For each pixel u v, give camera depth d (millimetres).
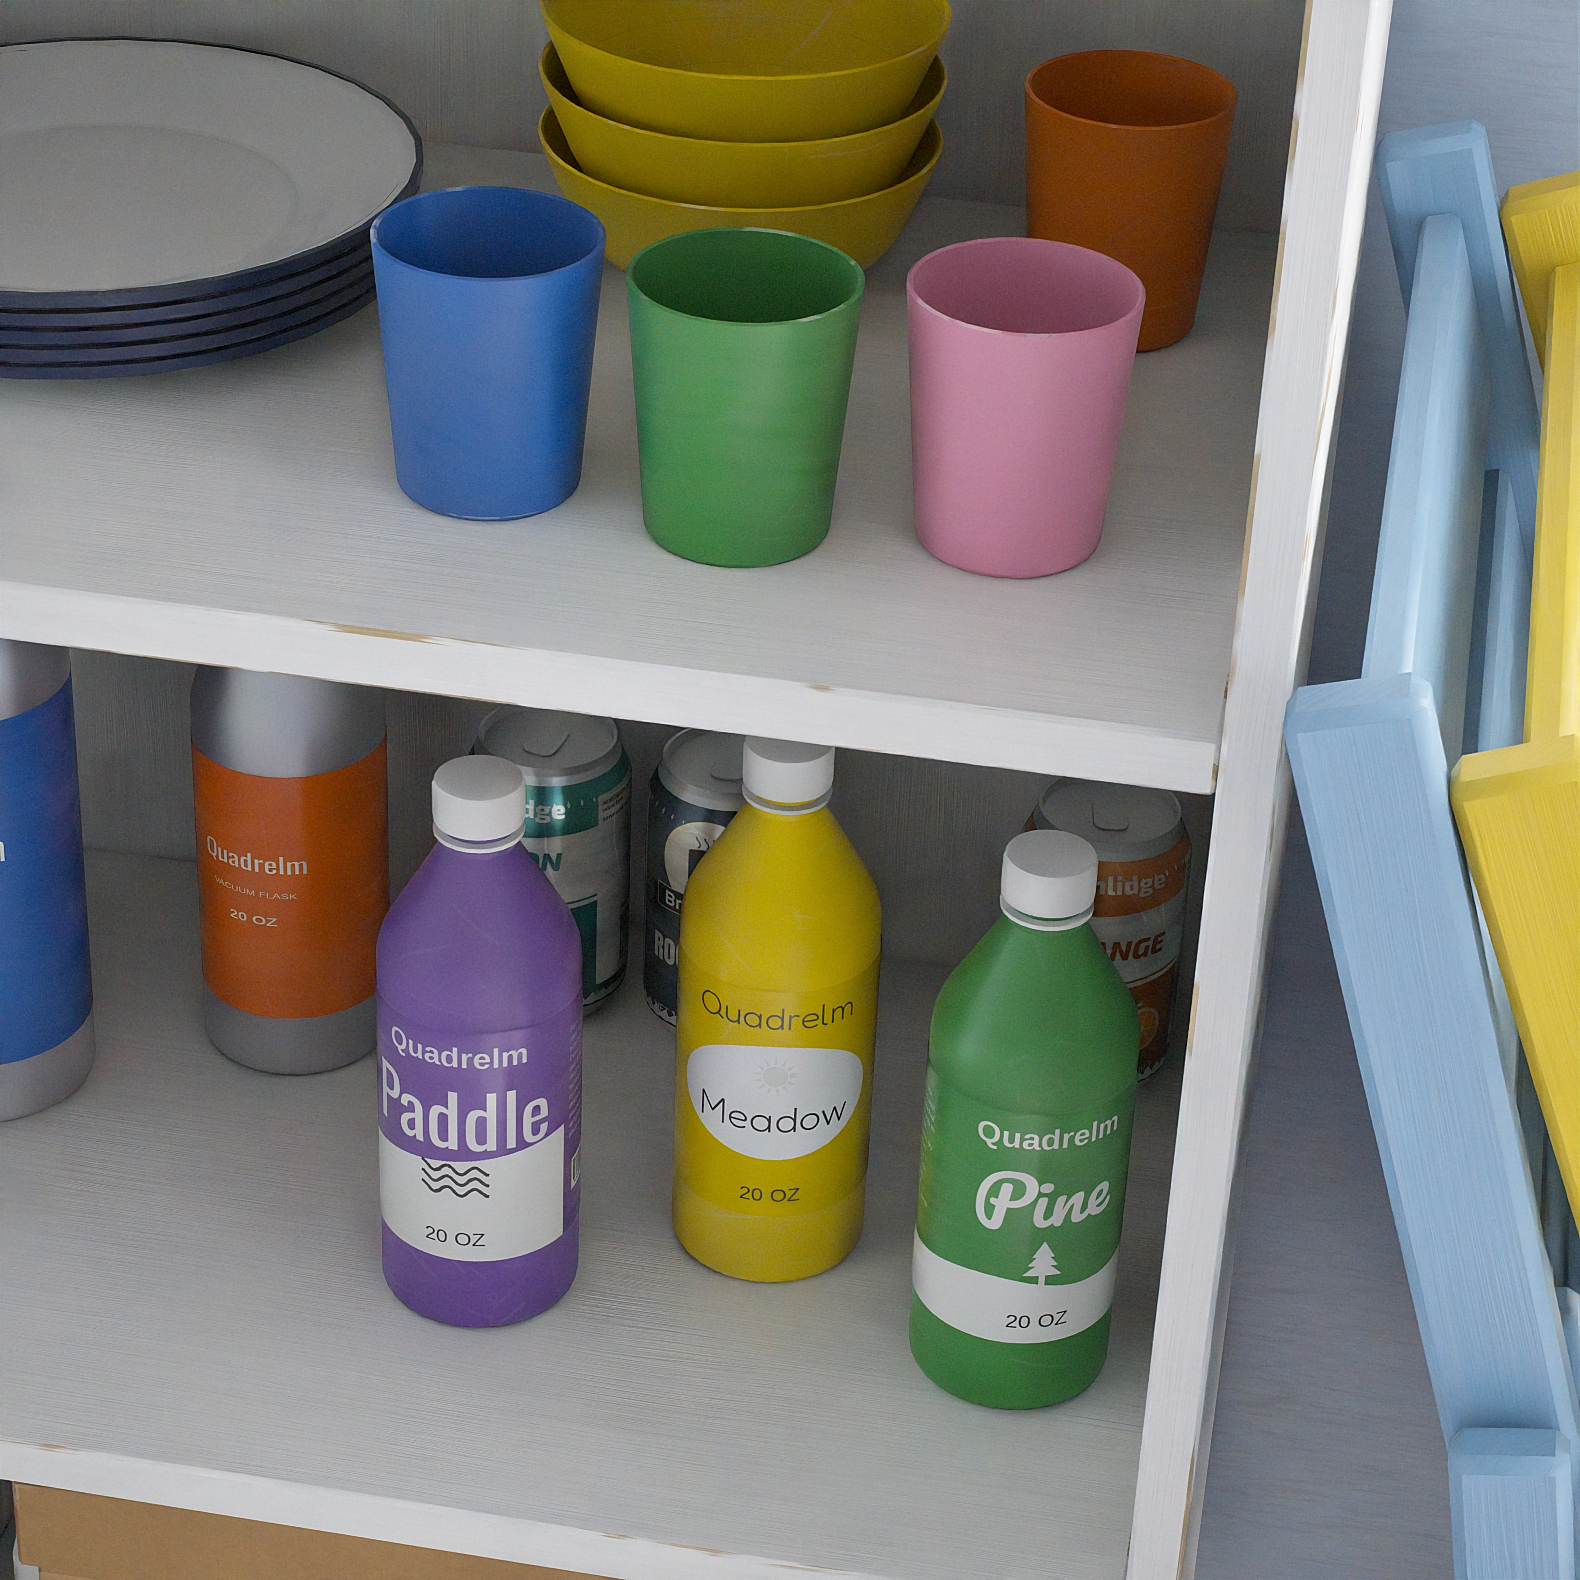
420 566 1180
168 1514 1394
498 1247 1379
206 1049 1543
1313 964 1612
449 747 1606
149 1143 1489
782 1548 1311
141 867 1654
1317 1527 1766
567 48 1288
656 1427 1361
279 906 1484
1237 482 1249
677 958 1531
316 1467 1337
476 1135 1352
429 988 1325
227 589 1163
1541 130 1410
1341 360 1245
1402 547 1137
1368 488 1496
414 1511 1324
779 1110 1385
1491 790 1016
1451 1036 1051
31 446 1238
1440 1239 1086
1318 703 1015
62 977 1479
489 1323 1397
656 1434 1358
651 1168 1488
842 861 1360
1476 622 1299
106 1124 1498
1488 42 1397
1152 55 1335
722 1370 1388
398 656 1148
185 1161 1480
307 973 1501
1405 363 1253
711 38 1378
